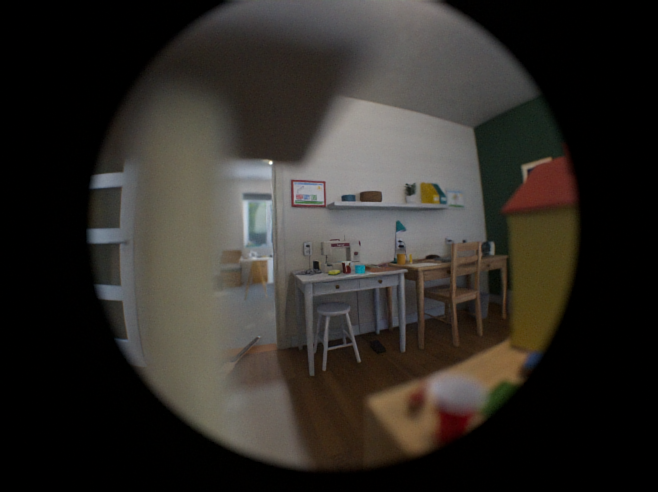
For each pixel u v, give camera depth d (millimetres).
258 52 138
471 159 3104
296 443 278
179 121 154
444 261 2226
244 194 5513
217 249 176
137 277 137
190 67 140
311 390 1378
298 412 1165
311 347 1567
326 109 217
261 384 1439
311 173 2240
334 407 1205
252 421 321
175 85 153
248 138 265
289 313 2052
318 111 219
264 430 302
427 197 2563
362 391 1347
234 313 3064
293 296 2078
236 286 4993
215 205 178
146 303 137
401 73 2077
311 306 1588
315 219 2214
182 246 151
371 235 2418
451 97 2453
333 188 2309
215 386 157
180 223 152
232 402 174
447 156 2926
